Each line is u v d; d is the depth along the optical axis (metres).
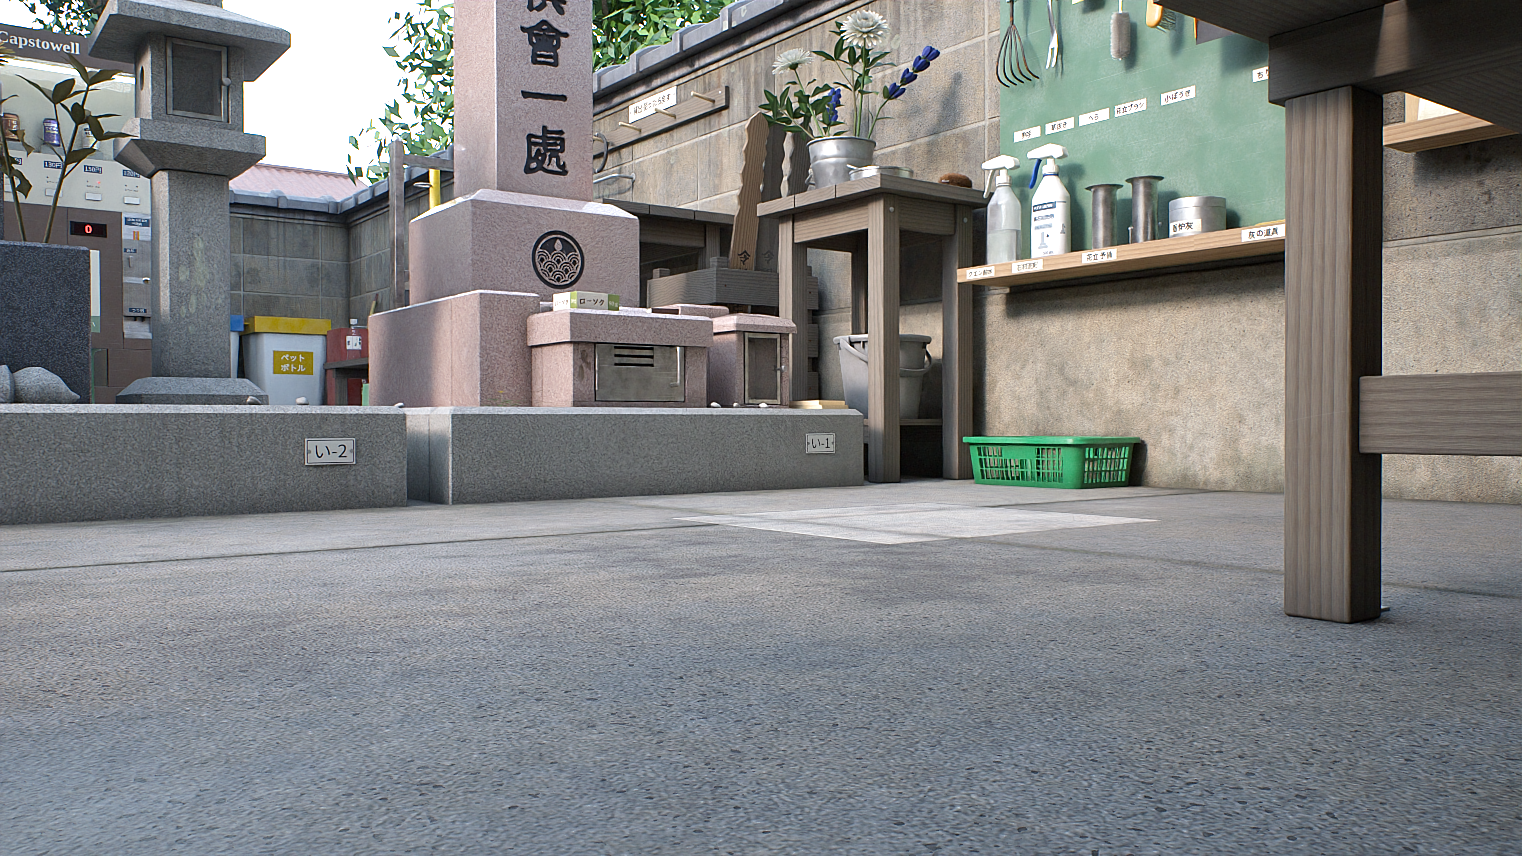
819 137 2.939
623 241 2.656
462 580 0.977
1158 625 0.751
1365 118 0.759
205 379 2.081
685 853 0.355
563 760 0.454
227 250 2.132
